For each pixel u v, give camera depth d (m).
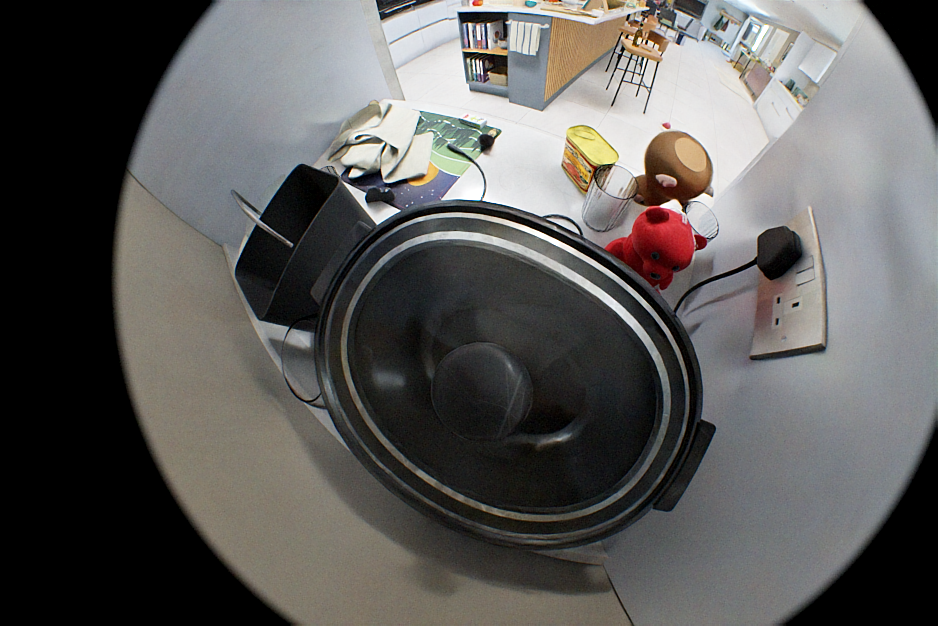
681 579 0.063
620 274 0.170
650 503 0.111
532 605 0.071
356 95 0.432
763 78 2.461
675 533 0.114
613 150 0.356
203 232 0.166
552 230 0.175
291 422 0.139
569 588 0.099
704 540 0.083
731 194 0.323
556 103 1.895
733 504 0.090
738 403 0.158
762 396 0.134
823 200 0.117
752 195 0.257
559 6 1.053
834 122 0.084
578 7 1.046
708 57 3.700
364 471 0.162
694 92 2.410
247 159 0.229
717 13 4.025
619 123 1.855
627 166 1.660
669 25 3.129
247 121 0.181
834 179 0.100
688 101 2.246
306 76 0.258
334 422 0.116
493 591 0.080
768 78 2.272
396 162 0.387
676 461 0.124
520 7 1.000
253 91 0.152
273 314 0.147
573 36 1.421
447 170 0.419
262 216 0.174
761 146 2.180
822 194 0.118
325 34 0.217
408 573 0.068
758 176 0.248
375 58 0.399
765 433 0.109
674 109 2.096
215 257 0.189
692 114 2.121
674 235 0.227
